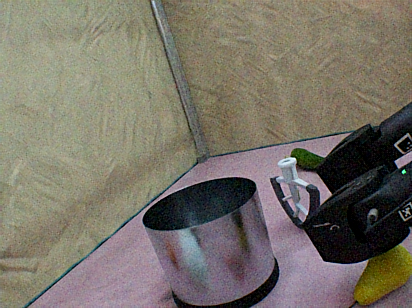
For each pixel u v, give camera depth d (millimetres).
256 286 496
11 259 655
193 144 1396
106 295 638
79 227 838
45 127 794
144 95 1164
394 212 309
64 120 850
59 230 790
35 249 716
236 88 1287
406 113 469
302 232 654
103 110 983
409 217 324
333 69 1121
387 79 1054
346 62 1092
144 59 1202
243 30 1204
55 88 834
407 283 411
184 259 473
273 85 1224
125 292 633
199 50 1298
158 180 1165
